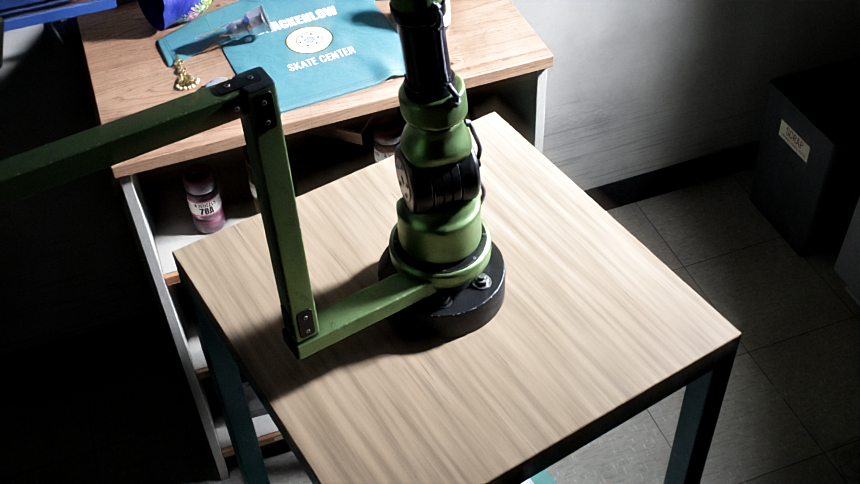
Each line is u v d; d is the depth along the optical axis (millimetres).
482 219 1351
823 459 2275
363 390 1287
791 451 2292
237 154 2057
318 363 1320
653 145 2743
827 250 2715
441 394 1279
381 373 1305
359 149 1993
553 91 2484
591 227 1473
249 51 1814
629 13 2402
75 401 2461
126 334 2524
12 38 1915
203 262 1453
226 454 2236
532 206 1508
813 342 2503
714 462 2280
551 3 2302
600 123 2616
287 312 1195
